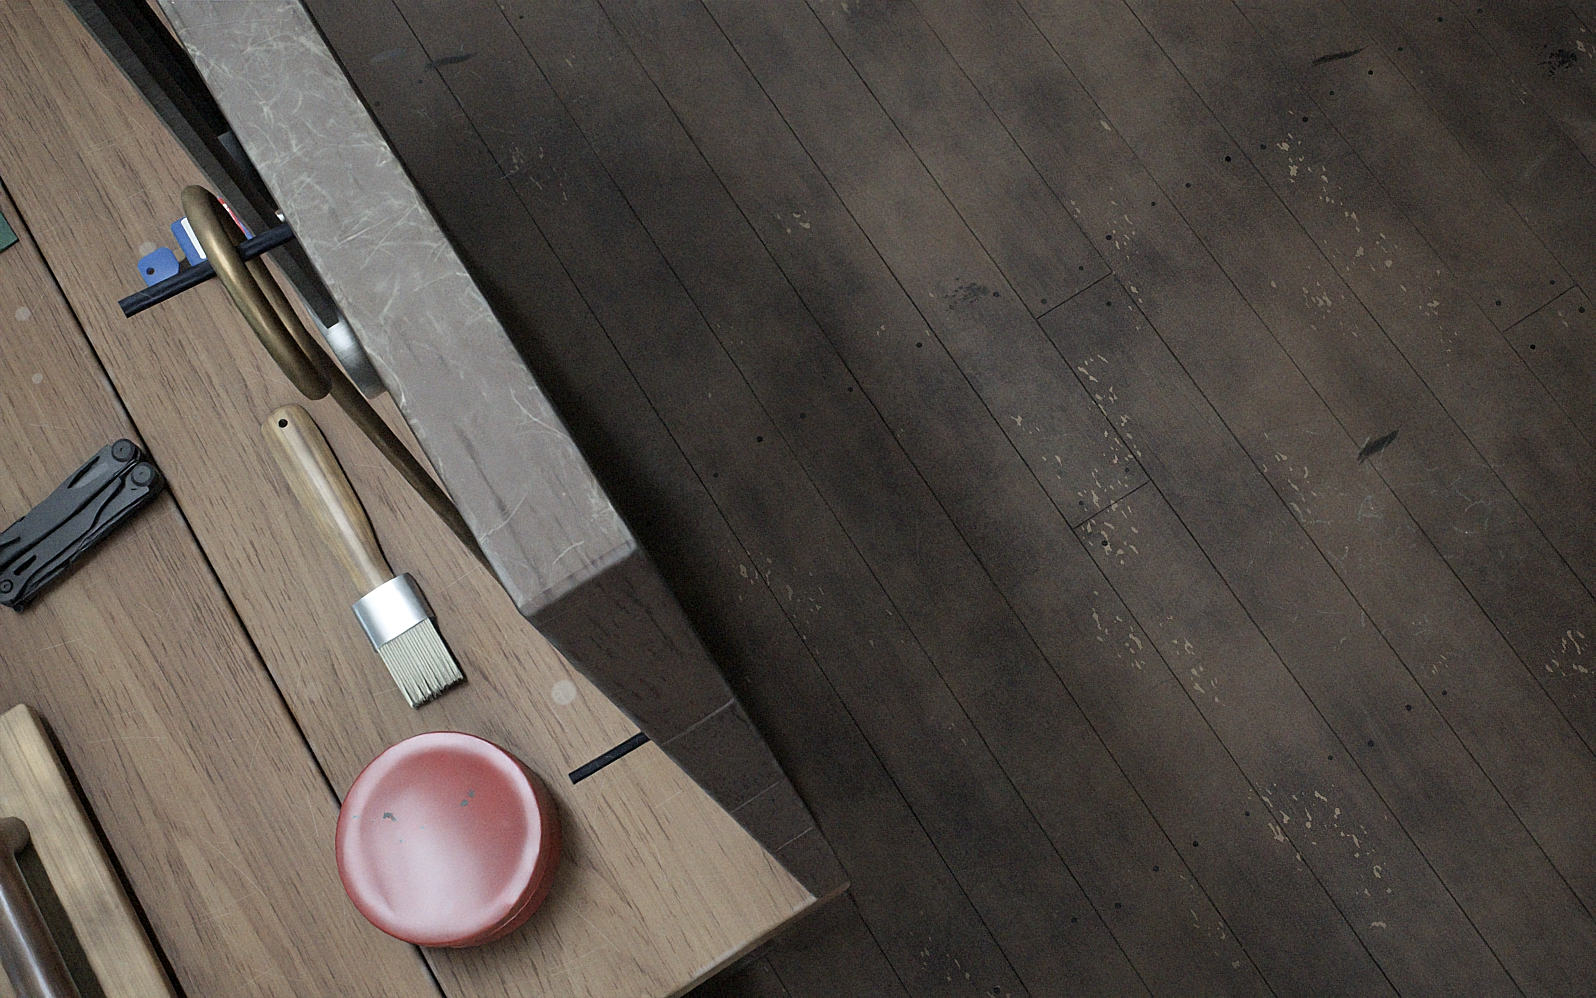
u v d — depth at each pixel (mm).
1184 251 2027
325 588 1069
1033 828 1867
